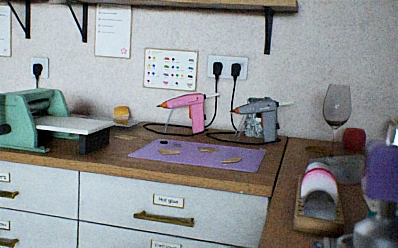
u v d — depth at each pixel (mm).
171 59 1837
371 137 1697
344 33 1670
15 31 1994
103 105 1941
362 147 1554
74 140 1447
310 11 1688
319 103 1725
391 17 1625
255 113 1659
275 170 1240
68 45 1942
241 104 1797
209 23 1784
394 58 1641
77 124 1334
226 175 1160
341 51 1681
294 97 1744
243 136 1694
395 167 525
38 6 1951
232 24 1763
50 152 1278
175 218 1180
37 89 1435
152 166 1200
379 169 530
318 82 1716
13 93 1300
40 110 1480
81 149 1275
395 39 1631
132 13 1855
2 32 2005
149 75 1868
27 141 1281
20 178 1277
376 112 1680
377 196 535
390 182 529
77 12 1912
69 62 1952
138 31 1859
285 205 962
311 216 833
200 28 1796
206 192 1150
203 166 1233
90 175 1222
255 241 1136
